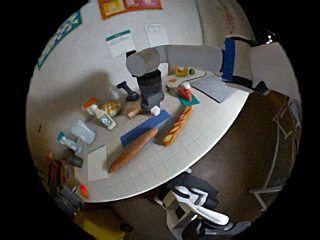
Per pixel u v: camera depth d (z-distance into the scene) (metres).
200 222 0.071
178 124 0.337
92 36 0.199
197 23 0.443
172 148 0.301
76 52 0.196
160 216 0.486
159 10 0.248
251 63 0.056
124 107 0.565
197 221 0.080
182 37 0.565
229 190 0.511
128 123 0.442
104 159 0.308
